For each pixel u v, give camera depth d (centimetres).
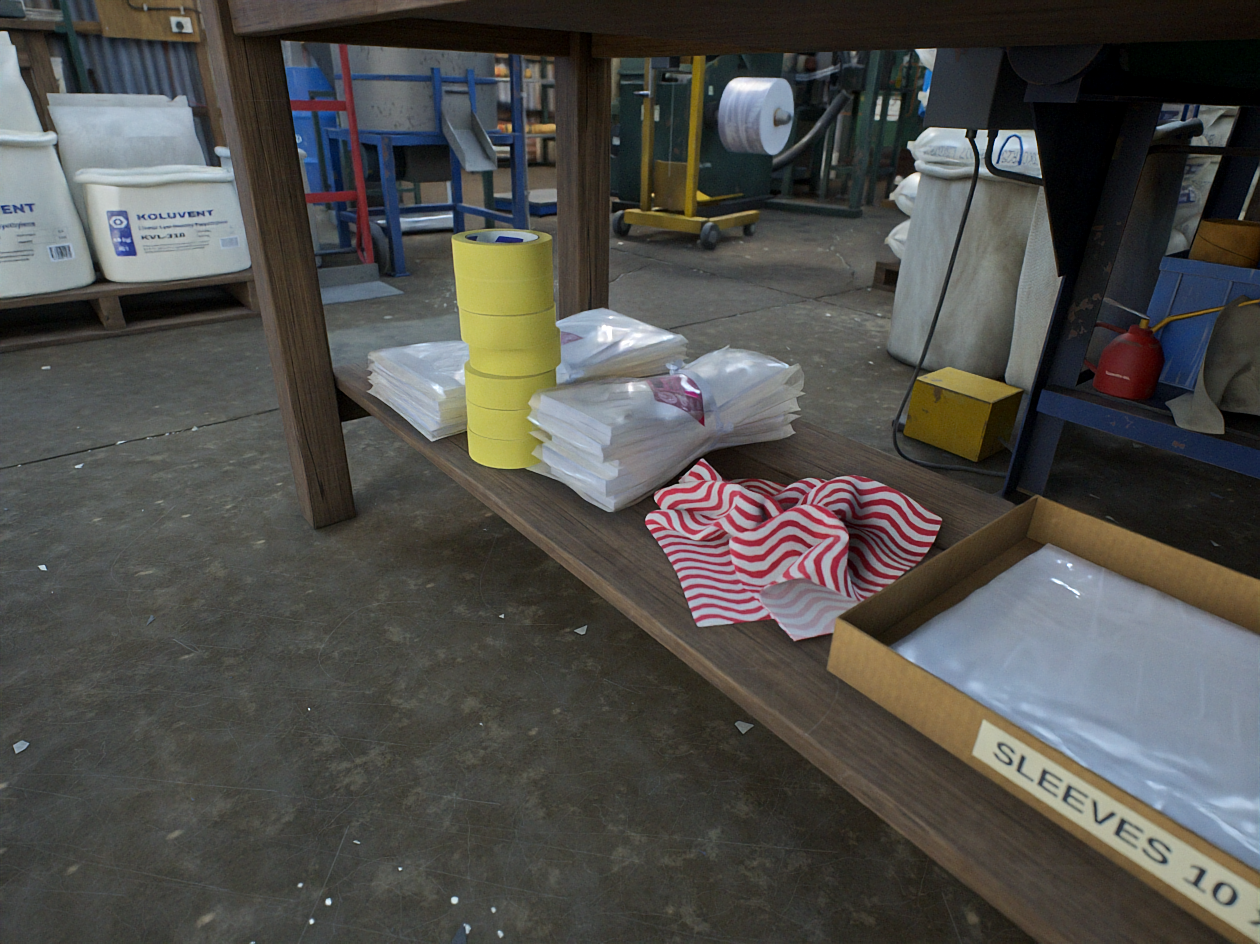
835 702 54.3
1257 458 103.4
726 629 61.5
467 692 87.7
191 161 232.4
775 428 95.5
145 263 207.5
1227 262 116.7
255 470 137.2
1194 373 121.6
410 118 268.6
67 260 197.6
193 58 536.2
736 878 67.6
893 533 73.9
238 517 122.1
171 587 104.7
